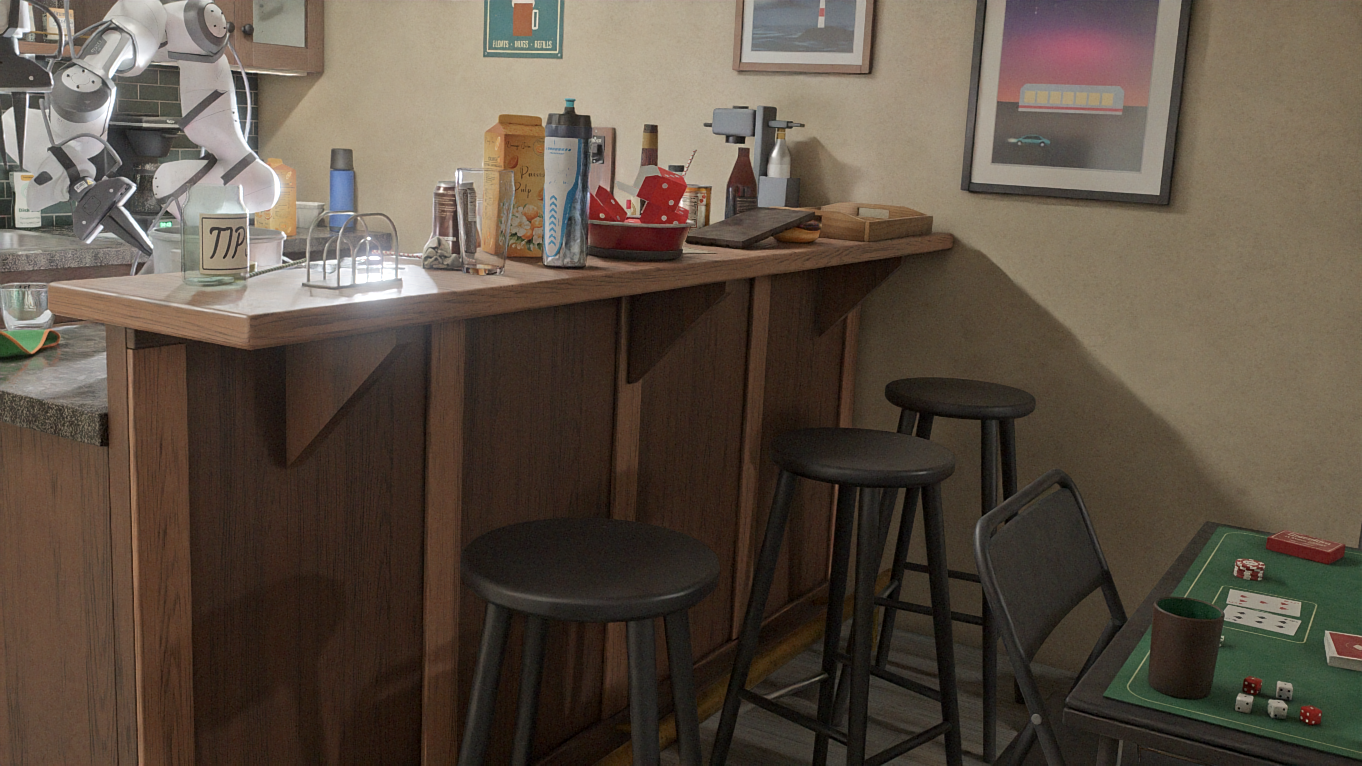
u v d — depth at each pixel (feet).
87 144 7.893
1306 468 9.767
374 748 6.794
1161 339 10.180
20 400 5.533
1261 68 9.568
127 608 5.406
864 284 10.445
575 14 12.551
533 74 12.893
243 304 4.906
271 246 6.464
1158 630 4.704
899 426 9.388
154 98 13.725
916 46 10.875
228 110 9.064
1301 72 9.437
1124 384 10.370
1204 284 9.966
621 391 8.288
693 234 8.566
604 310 8.068
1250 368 9.876
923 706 10.079
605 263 7.056
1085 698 4.667
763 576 7.690
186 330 4.838
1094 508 10.621
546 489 7.800
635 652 5.106
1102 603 10.689
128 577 5.375
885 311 11.325
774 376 10.231
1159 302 10.152
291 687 6.224
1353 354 9.505
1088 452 10.587
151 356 5.252
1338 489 9.674
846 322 11.230
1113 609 6.713
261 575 5.966
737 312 9.560
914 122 10.970
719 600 9.949
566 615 4.947
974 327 10.937
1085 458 10.605
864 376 11.506
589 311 7.931
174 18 8.713
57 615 5.669
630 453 8.483
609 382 8.228
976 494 11.120
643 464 8.718
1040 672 10.850
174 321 4.866
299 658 6.243
